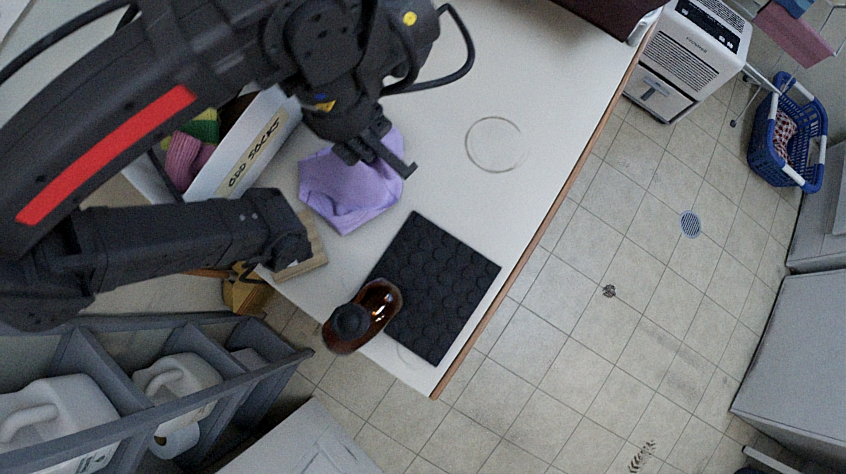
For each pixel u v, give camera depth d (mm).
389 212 549
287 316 1397
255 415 1192
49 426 361
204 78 166
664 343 1358
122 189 548
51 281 168
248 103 506
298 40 178
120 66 143
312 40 185
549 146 566
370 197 520
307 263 526
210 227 320
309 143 570
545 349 1366
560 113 577
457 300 520
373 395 1340
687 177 1489
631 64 596
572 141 567
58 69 335
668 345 1356
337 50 205
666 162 1502
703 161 1503
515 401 1330
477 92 584
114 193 534
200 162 461
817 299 1108
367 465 1214
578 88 585
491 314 520
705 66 1092
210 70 165
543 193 552
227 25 156
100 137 146
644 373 1338
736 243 1430
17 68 125
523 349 1367
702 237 1438
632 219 1456
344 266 534
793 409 951
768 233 1436
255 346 1240
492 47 600
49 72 325
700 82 1168
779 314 1292
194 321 911
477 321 518
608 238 1443
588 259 1428
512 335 1378
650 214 1459
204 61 161
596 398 1324
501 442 1300
